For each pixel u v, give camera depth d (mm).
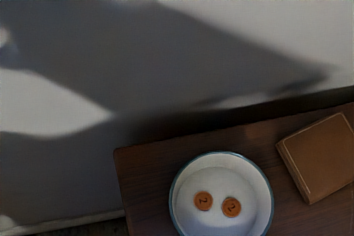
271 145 555
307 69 535
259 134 559
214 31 389
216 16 365
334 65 544
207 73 474
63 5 299
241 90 550
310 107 703
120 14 329
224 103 581
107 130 571
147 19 345
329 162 537
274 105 644
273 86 564
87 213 1180
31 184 745
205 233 496
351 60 541
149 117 563
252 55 457
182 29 373
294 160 532
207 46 414
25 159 605
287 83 566
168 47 398
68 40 344
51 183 770
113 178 843
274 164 546
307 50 478
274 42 439
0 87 388
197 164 511
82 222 1202
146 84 463
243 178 527
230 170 529
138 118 556
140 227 496
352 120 584
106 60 392
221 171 527
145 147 534
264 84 549
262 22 393
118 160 524
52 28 322
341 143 549
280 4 369
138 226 497
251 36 415
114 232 1255
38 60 361
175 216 480
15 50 337
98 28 339
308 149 540
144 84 462
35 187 772
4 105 425
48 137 543
